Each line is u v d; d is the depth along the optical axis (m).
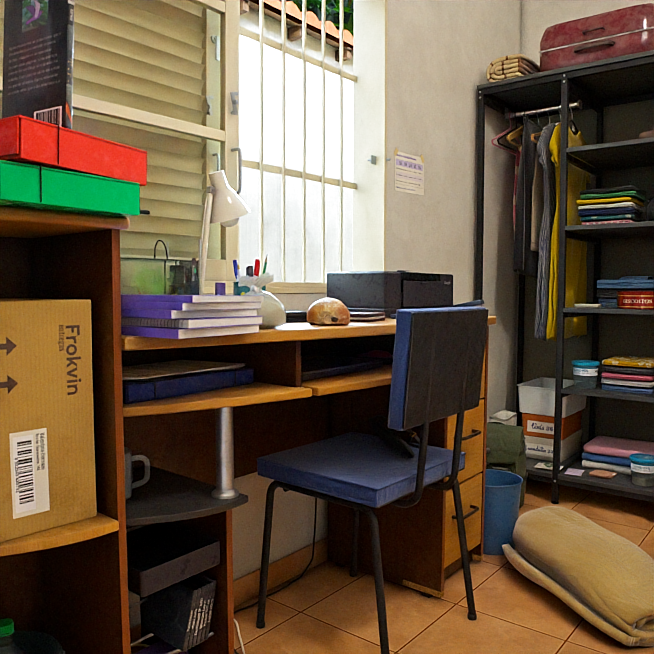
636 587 1.631
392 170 2.333
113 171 1.030
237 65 1.730
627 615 1.565
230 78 1.713
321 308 1.449
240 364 1.408
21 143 0.878
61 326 1.071
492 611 1.768
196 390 1.289
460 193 2.752
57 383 1.070
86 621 1.213
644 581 1.649
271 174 4.420
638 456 2.555
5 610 1.264
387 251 2.330
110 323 1.100
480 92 2.790
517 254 2.763
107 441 1.126
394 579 1.929
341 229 2.293
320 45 4.762
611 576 1.669
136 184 1.067
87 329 1.107
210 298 1.096
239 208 1.560
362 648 1.585
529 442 2.918
